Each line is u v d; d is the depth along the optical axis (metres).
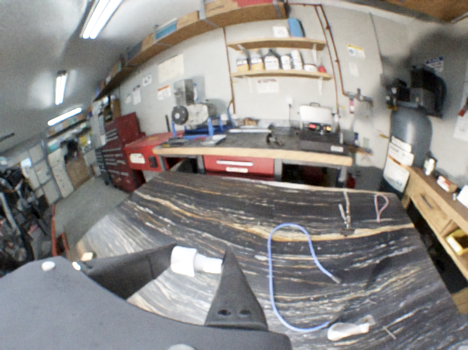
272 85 1.207
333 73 0.872
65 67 0.499
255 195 0.699
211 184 0.825
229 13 0.688
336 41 0.676
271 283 0.319
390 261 0.203
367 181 1.173
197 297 0.298
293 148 0.804
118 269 0.056
